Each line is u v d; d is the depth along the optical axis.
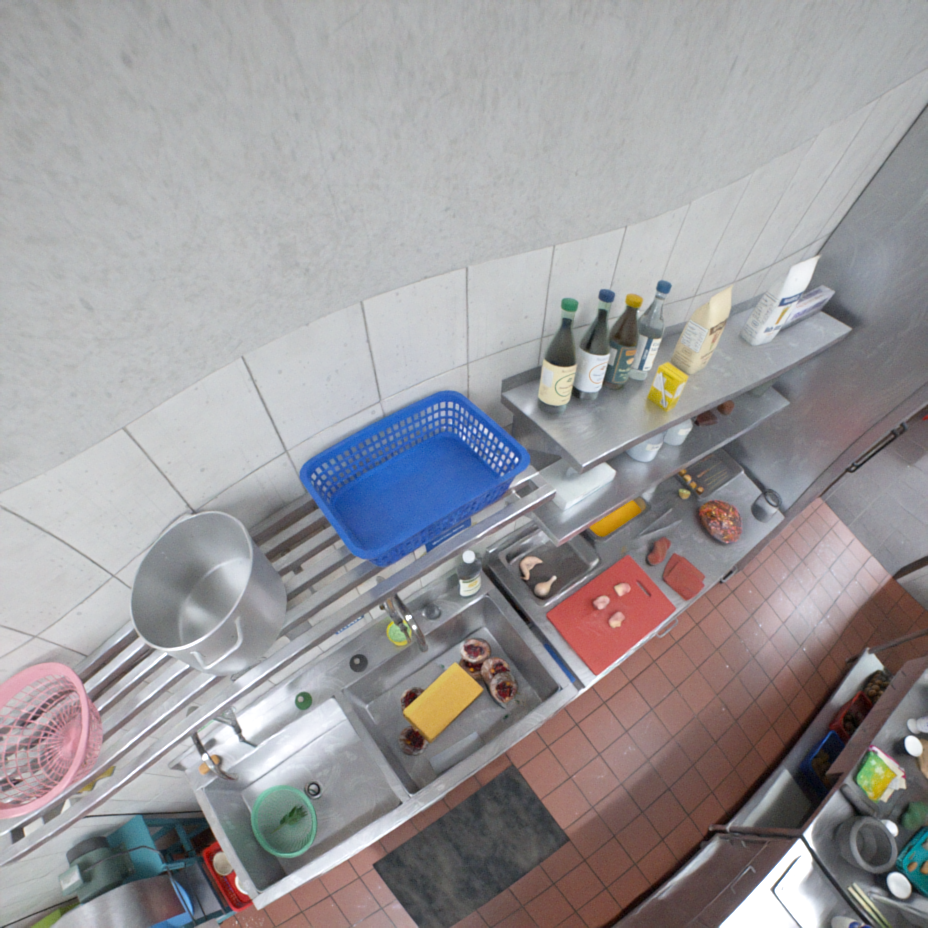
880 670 2.142
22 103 0.291
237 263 0.404
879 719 1.538
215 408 0.549
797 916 1.218
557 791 2.221
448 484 0.832
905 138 0.952
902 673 1.648
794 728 2.301
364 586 1.298
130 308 0.381
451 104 0.406
